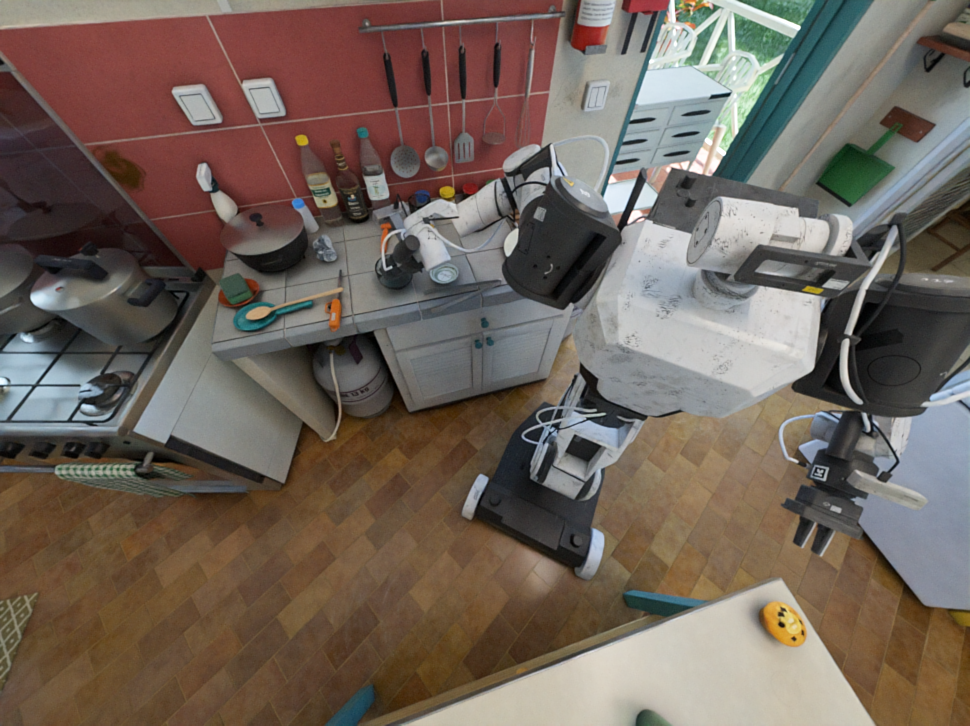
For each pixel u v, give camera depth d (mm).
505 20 930
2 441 906
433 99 1074
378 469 1637
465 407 1814
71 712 1184
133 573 1405
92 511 1530
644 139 1773
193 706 1194
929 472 1216
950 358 344
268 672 1243
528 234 451
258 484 1388
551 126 1252
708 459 1673
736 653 675
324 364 1410
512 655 1273
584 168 1434
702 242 325
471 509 1381
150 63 849
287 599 1360
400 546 1463
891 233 360
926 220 2058
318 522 1511
